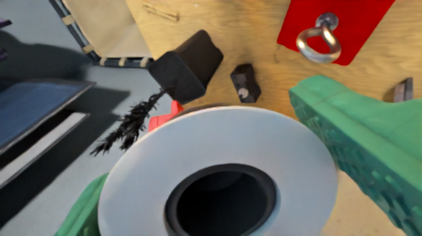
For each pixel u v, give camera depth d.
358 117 0.053
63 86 0.592
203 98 0.587
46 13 1.012
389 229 0.369
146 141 0.058
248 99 0.477
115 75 1.001
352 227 0.380
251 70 0.461
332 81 0.074
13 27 0.939
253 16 0.404
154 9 0.477
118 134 0.363
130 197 0.065
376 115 0.051
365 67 0.380
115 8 1.106
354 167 0.056
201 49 0.439
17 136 0.476
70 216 0.076
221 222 0.084
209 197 0.093
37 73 1.003
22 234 0.547
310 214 0.077
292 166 0.068
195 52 0.427
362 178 0.056
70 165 0.665
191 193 0.091
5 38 0.925
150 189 0.065
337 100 0.063
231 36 0.445
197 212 0.085
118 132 0.370
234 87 0.519
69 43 1.082
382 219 0.379
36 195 0.619
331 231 0.382
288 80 0.449
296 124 0.062
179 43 0.512
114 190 0.063
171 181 0.065
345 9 0.289
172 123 0.057
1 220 0.594
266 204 0.075
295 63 0.422
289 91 0.085
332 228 0.384
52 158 0.709
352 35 0.303
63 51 1.067
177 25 0.486
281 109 0.499
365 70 0.382
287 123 0.061
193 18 0.458
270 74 0.458
